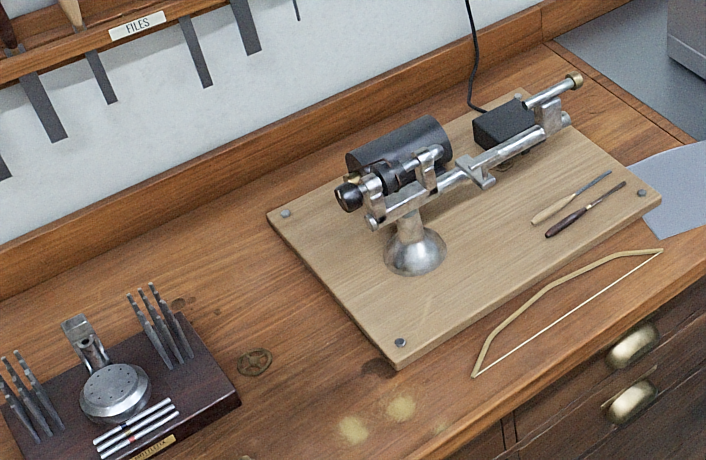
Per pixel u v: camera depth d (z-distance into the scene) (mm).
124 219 1242
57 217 1196
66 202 1194
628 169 1385
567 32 1633
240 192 1335
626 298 1211
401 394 1100
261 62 1281
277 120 1342
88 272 1223
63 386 1063
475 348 1150
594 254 1265
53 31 1058
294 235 1253
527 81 1533
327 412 1081
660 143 1430
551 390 1226
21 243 1164
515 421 1205
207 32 1206
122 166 1221
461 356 1141
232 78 1264
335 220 1275
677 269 1248
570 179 1343
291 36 1292
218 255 1249
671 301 1327
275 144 1344
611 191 1318
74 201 1201
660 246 1278
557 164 1365
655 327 1312
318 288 1212
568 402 1274
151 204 1258
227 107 1281
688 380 1506
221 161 1298
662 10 1689
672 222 1309
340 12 1326
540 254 1238
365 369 1124
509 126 1358
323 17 1311
